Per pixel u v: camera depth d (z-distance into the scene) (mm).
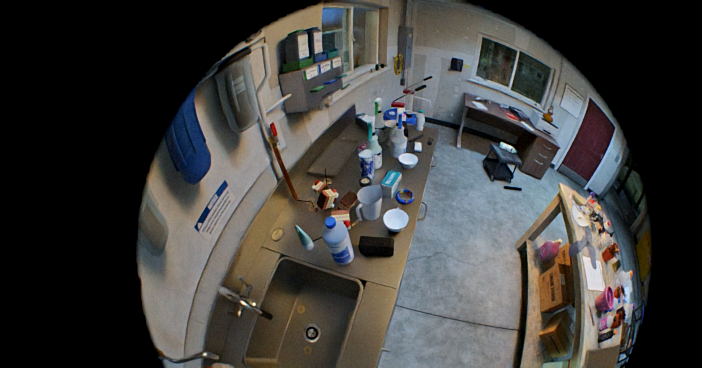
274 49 342
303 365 815
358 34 3104
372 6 609
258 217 744
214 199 467
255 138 559
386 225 810
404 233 862
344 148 1136
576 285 867
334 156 1097
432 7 905
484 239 1933
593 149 1848
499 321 1554
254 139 556
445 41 1558
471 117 2538
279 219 882
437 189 2218
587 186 2569
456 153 2589
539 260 1592
